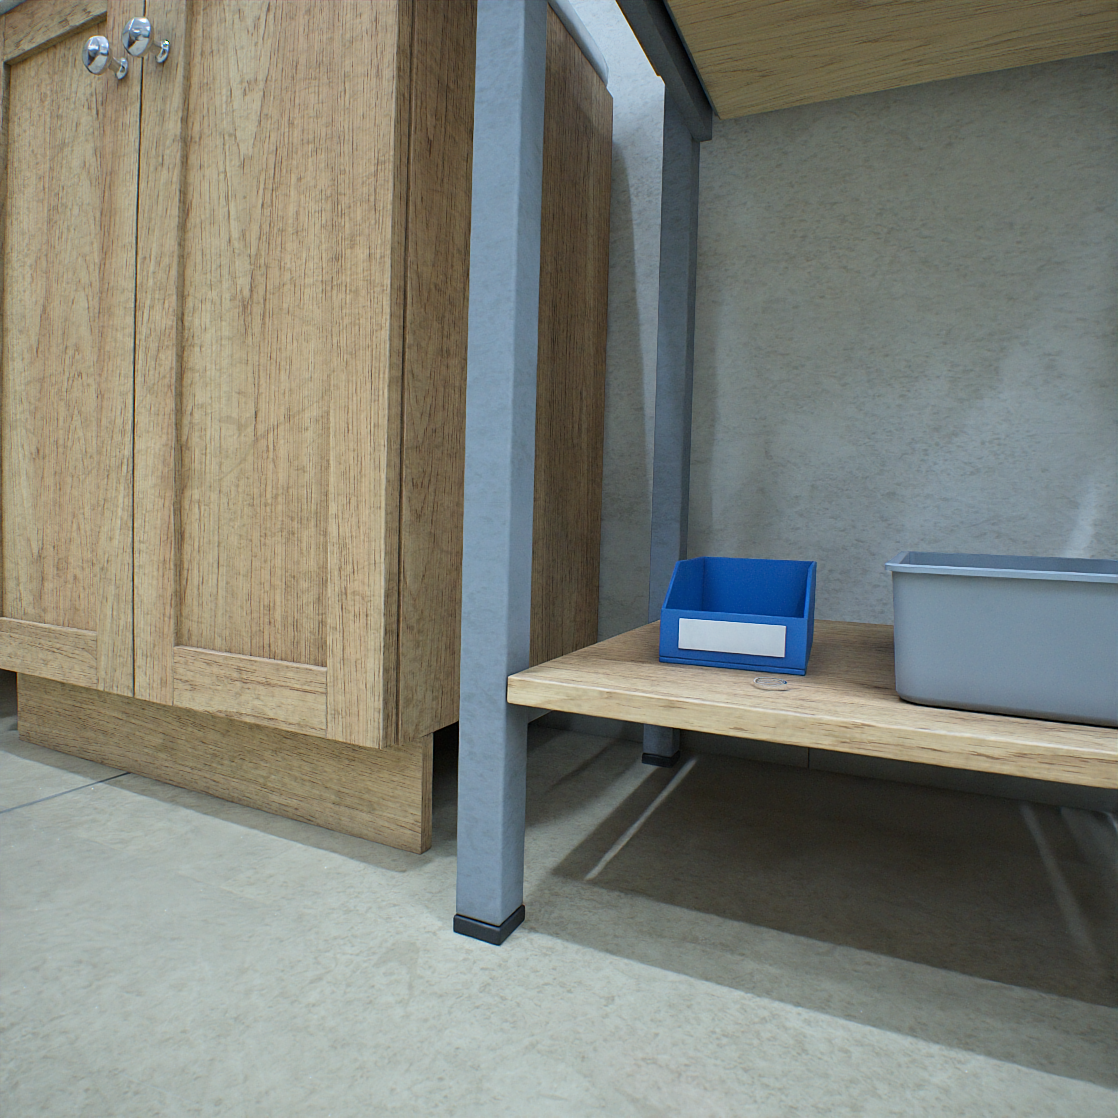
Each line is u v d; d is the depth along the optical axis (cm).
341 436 55.2
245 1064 35.6
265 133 58.8
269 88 58.5
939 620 39.4
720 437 87.5
